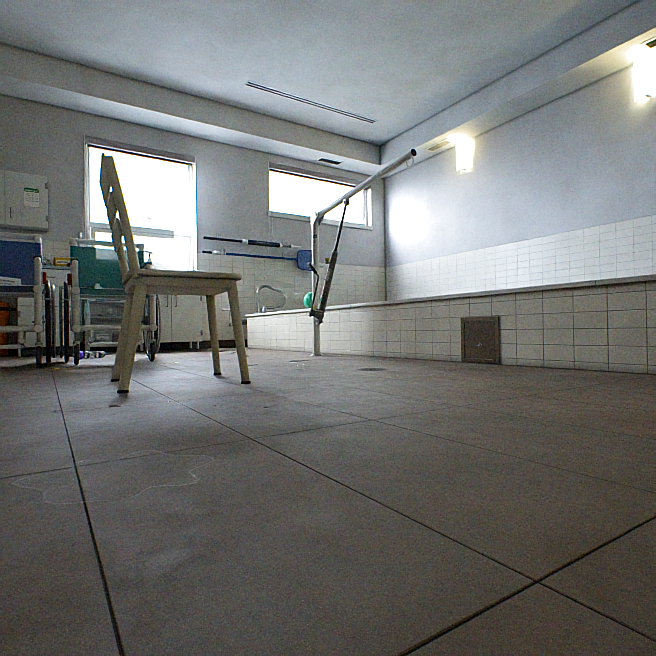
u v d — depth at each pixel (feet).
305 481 2.027
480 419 3.331
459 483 1.967
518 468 2.162
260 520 1.617
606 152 14.619
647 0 12.377
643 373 6.229
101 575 1.275
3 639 1.007
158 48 14.308
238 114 18.168
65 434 3.060
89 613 1.096
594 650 0.942
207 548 1.415
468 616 1.062
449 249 20.294
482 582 1.201
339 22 13.239
